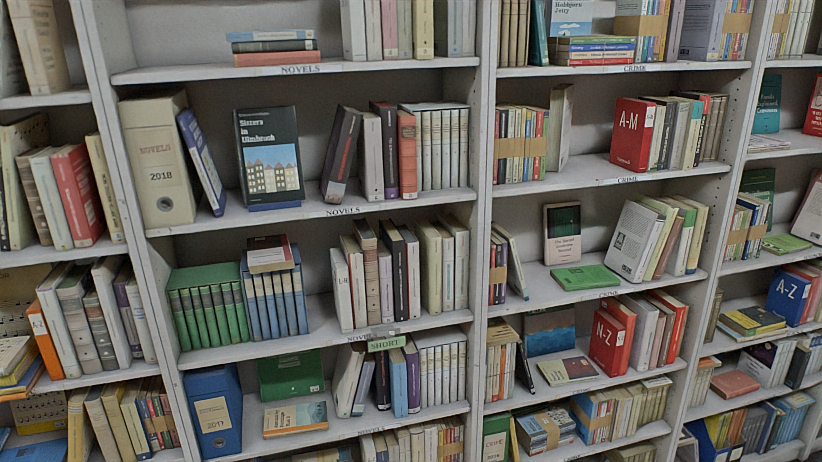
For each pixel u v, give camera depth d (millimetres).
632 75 1554
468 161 1280
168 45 1191
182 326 1233
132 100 1016
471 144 1258
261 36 1035
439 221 1447
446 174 1272
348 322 1315
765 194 1842
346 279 1269
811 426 2119
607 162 1507
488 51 1130
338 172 1163
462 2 1108
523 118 1261
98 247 1071
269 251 1262
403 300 1350
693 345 1687
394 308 1364
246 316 1285
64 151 1028
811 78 1752
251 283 1234
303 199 1216
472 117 1229
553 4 1333
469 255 1371
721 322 1859
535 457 1732
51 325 1107
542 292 1504
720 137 1475
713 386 1964
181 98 1145
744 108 1389
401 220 1523
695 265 1574
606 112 1577
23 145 1046
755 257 1673
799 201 1959
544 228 1639
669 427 1838
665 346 1671
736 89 1405
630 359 1713
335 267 1263
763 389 1964
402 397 1453
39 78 937
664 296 1707
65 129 1195
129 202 1041
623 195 1711
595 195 1680
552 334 1783
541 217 1653
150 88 1214
